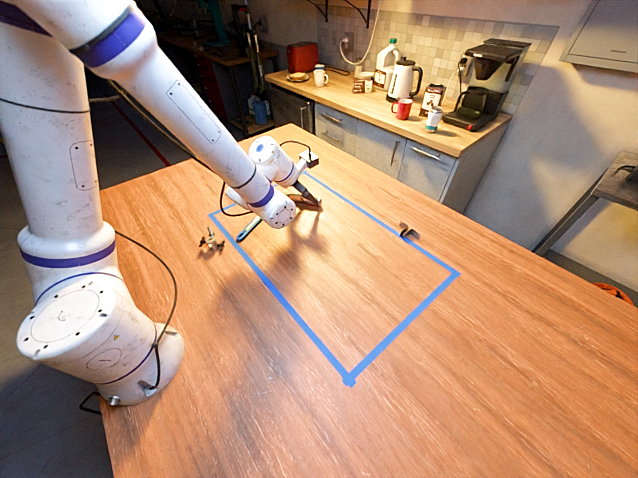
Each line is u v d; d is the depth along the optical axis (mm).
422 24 1662
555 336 722
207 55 2786
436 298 809
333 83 2019
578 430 580
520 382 646
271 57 2882
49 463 1200
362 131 1739
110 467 1184
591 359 680
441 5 1542
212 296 831
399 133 1483
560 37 1255
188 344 727
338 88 1936
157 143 3354
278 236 1009
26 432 1282
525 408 609
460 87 1549
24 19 367
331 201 1151
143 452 569
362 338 728
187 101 449
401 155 1596
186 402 631
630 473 532
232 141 557
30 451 1232
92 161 522
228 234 1022
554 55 1298
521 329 737
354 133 1803
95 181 543
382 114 1590
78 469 1183
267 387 649
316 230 1027
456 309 783
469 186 1769
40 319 484
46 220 507
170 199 1185
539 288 827
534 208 1701
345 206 1125
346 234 1009
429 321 758
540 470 536
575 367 667
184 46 3131
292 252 951
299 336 736
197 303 815
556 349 698
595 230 1520
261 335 740
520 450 558
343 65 2279
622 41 1067
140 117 3948
